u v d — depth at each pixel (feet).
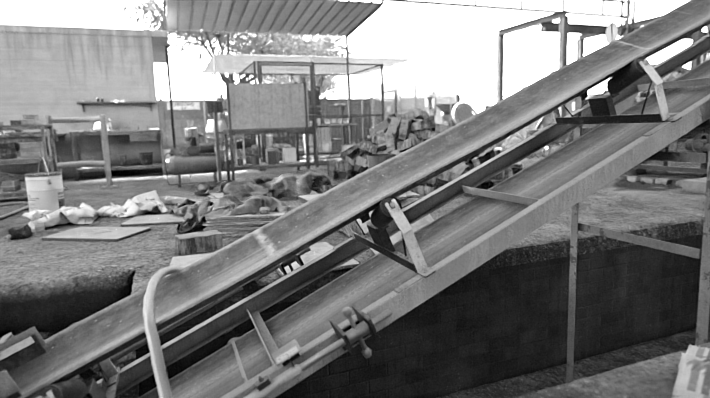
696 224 12.342
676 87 8.635
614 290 11.471
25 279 8.842
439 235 7.150
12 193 19.415
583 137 8.566
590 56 8.356
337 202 6.729
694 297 12.581
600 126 8.730
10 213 16.083
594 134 8.486
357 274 7.073
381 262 7.108
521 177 7.979
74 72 29.062
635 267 11.640
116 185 23.650
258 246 6.393
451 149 7.162
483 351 10.241
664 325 12.264
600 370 10.789
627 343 11.855
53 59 28.594
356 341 5.261
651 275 11.882
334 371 8.988
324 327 6.071
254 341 6.509
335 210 6.609
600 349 11.512
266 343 6.061
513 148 8.425
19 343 5.543
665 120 6.800
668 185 18.364
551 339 10.902
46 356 5.661
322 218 6.541
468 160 19.789
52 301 8.725
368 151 23.669
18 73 28.047
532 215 5.980
